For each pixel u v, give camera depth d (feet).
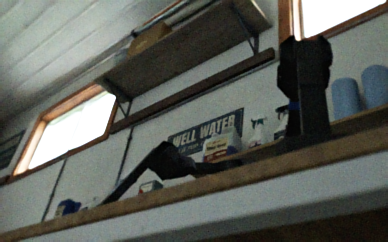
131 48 10.475
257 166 0.974
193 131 8.317
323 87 2.103
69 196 10.339
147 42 9.985
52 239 1.384
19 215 11.745
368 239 1.131
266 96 7.435
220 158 6.302
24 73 15.582
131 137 9.863
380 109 4.874
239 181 0.983
